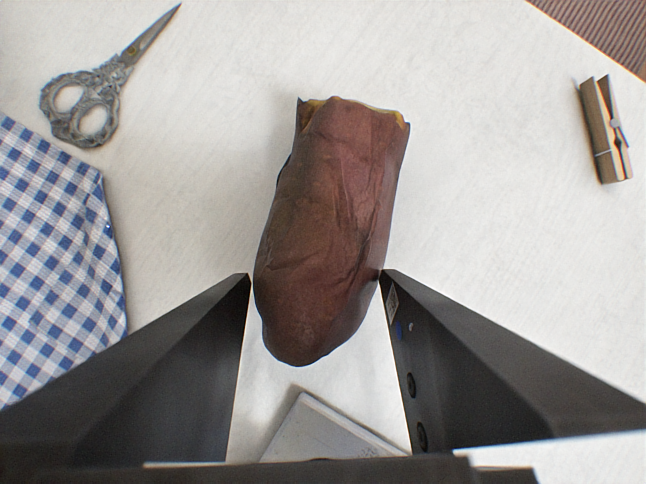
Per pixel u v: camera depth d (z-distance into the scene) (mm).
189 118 176
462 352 59
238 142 176
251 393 169
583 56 183
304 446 158
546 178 178
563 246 177
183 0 180
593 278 176
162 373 56
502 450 170
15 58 176
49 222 171
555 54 183
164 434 55
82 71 173
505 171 178
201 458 72
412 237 175
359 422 169
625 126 181
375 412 170
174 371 60
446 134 179
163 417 55
